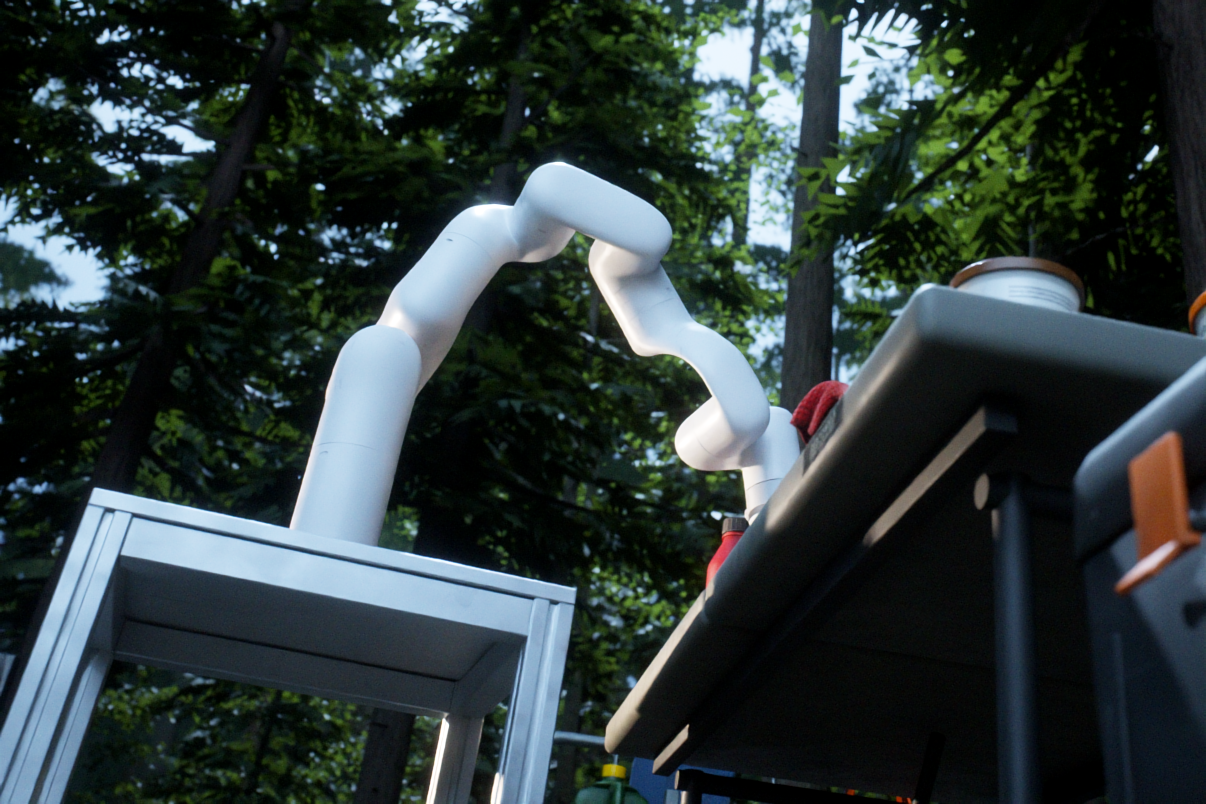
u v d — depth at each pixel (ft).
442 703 5.211
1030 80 27.414
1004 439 2.721
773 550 3.583
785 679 4.563
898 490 3.152
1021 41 24.469
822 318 32.228
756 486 5.552
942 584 3.674
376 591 4.184
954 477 2.894
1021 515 2.777
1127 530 1.917
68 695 3.750
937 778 5.531
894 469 3.090
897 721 4.868
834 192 34.613
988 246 29.671
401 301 5.343
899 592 3.758
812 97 36.189
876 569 3.392
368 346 5.101
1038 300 2.987
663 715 5.110
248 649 5.071
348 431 4.935
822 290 32.677
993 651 4.108
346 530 4.743
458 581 4.286
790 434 5.691
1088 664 4.125
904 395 2.786
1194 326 3.295
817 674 4.480
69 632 3.847
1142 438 1.909
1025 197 31.906
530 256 5.823
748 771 5.748
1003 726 2.554
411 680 5.215
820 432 3.175
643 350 5.696
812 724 5.013
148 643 4.964
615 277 5.760
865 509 3.297
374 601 4.166
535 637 4.274
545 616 4.319
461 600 4.260
